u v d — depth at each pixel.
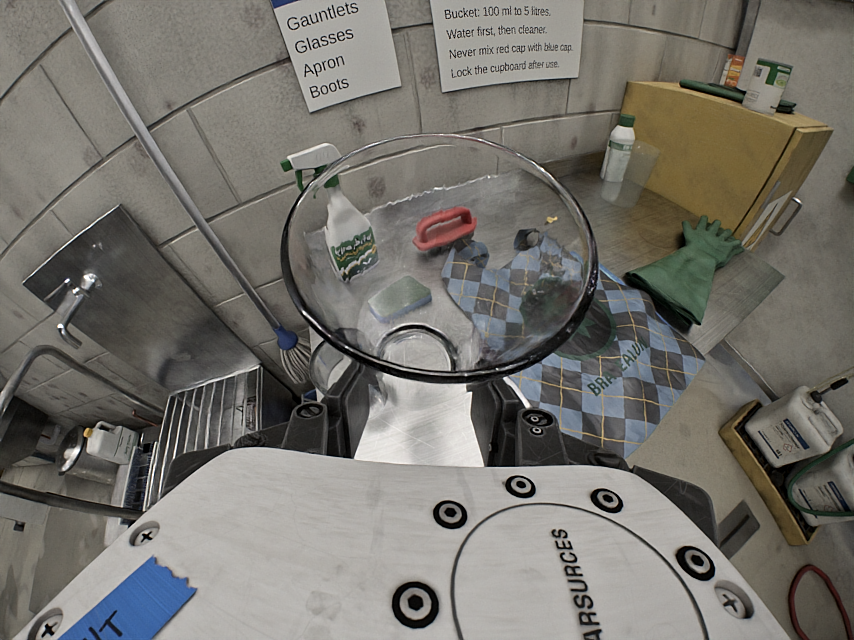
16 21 0.148
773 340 0.434
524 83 0.432
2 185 0.312
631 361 0.247
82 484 1.242
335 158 0.368
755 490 0.362
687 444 0.618
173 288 0.629
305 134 0.461
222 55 0.324
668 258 0.312
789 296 0.357
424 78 0.416
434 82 0.423
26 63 0.202
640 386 0.228
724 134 0.250
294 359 0.821
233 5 0.271
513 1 0.304
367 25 0.332
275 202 0.552
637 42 0.335
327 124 0.456
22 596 0.652
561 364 0.295
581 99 0.459
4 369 0.662
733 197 0.282
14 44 0.170
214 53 0.318
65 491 1.220
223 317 0.762
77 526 1.024
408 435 0.303
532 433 0.057
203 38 0.296
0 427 0.672
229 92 0.372
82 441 0.918
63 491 1.222
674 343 0.240
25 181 0.333
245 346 0.860
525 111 0.481
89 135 0.339
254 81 0.370
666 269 0.300
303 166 0.356
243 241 0.601
